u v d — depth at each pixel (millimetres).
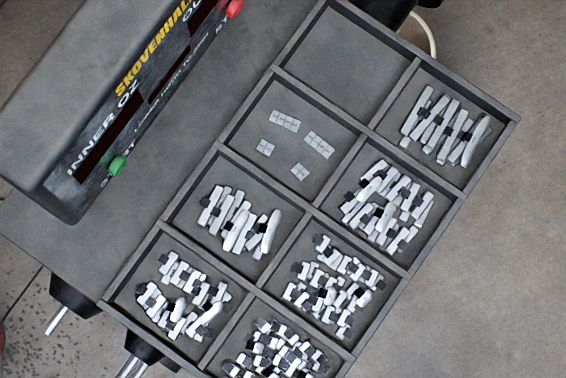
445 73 1730
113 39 1269
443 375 2547
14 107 1256
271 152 1755
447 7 2692
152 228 1693
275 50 1784
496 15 2688
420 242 1732
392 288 1720
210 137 1761
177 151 1757
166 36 1330
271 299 1673
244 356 1688
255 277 1724
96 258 1730
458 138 1751
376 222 1721
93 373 2550
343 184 1748
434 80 1775
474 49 2674
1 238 2602
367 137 1716
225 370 1684
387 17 1895
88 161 1362
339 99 1770
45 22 2689
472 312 2570
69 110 1255
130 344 1931
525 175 2623
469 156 1727
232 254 1730
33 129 1252
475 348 2556
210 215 1726
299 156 1755
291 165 1753
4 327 2567
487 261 2589
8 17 2692
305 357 1695
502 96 2655
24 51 2677
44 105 1256
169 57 1398
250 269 1726
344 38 1787
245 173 1751
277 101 1770
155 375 2549
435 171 1751
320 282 1706
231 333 1710
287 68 1779
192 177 1706
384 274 1724
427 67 1753
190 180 1705
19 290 2582
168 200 1744
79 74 1262
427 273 2585
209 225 1731
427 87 1756
